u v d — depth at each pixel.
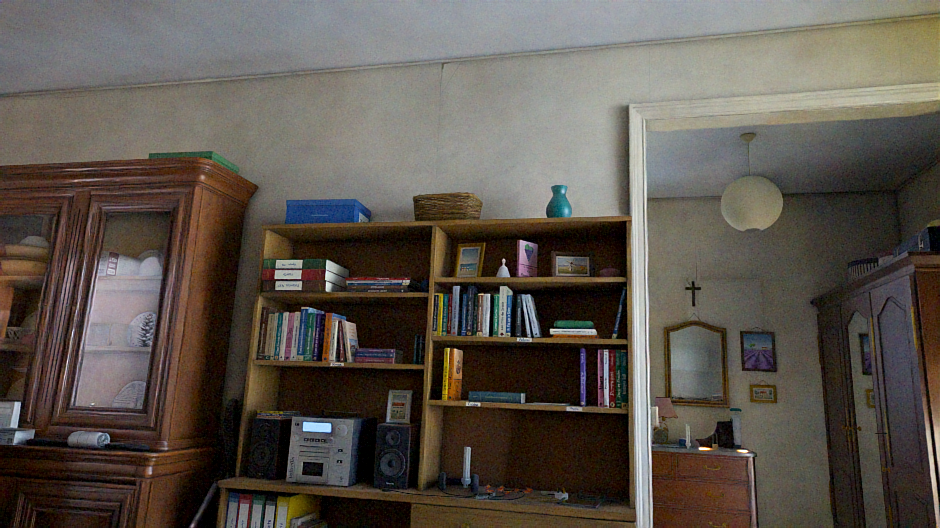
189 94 3.461
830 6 2.614
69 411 2.780
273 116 3.307
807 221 4.900
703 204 5.107
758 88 2.755
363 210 2.922
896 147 4.005
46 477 2.626
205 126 3.393
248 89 3.379
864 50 2.686
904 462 3.273
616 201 2.795
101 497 2.516
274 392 2.921
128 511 2.484
